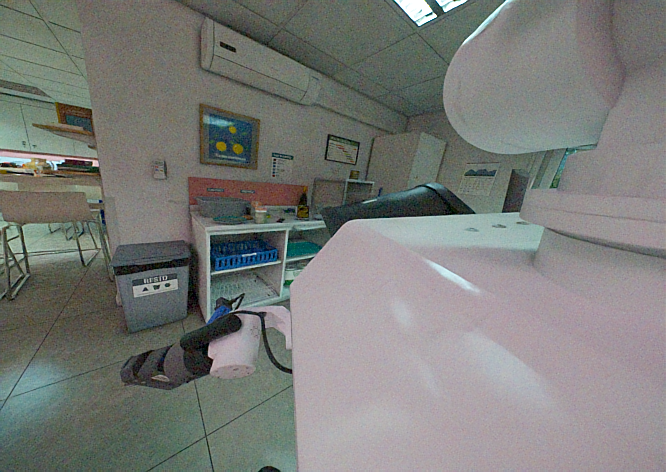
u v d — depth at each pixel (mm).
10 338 1146
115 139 1244
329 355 59
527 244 83
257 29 1401
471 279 54
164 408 873
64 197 1472
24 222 1423
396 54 1532
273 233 1654
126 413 844
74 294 1578
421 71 1719
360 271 82
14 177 1458
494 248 79
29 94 3240
